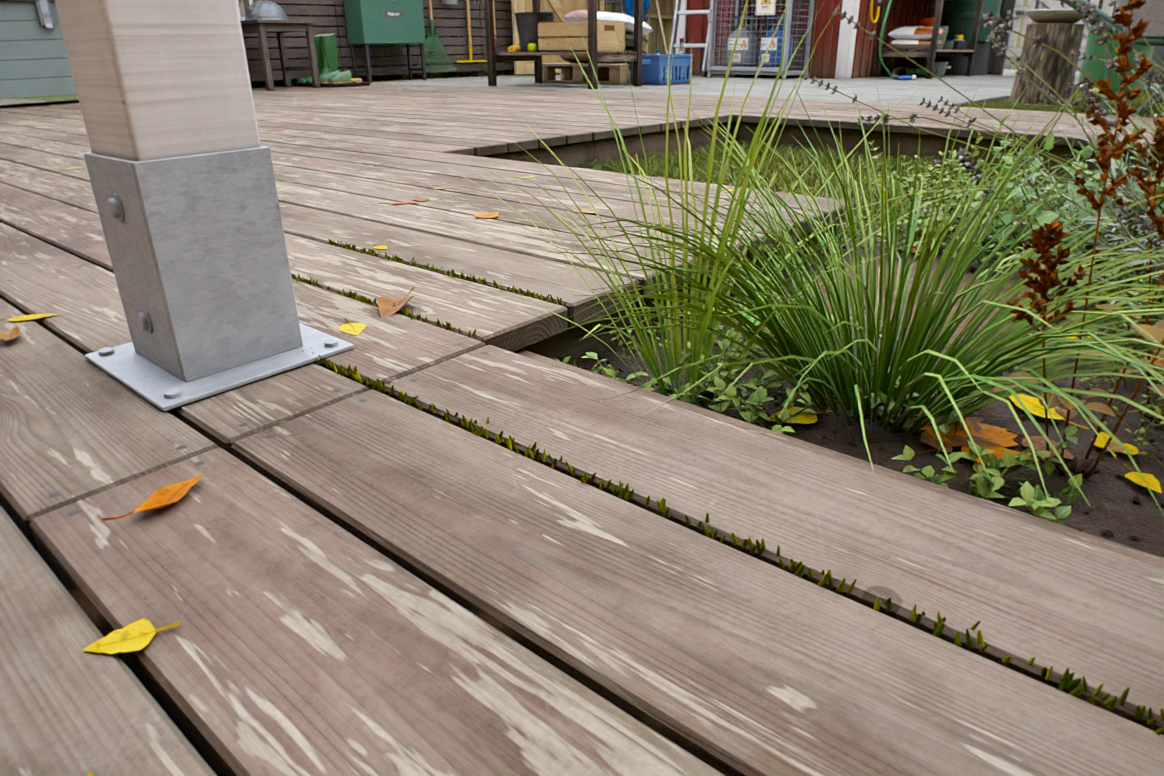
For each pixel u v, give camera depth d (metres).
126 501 0.440
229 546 0.399
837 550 0.393
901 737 0.285
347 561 0.388
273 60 5.760
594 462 0.479
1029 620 0.342
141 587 0.368
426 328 0.708
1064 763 0.273
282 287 0.627
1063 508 0.509
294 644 0.333
